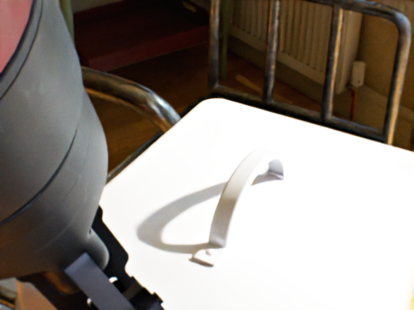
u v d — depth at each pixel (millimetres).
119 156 2550
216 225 467
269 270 456
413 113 2550
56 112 184
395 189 530
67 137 197
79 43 2780
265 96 2139
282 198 517
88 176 229
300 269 457
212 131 587
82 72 963
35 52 162
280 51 2858
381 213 506
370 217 502
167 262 459
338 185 532
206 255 462
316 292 441
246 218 497
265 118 605
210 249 465
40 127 178
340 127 2071
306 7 2678
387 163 557
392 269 466
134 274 450
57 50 177
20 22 151
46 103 176
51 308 441
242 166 481
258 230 487
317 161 556
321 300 436
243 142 575
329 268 459
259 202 512
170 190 521
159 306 257
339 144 576
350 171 546
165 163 548
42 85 171
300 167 549
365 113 2718
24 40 155
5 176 177
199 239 478
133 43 2794
